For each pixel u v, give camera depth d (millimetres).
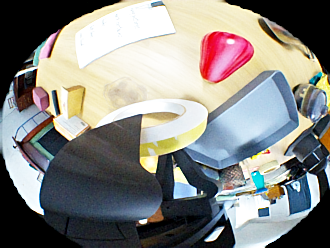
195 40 73
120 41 69
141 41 77
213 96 137
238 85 116
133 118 52
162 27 53
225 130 179
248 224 1490
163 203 55
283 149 211
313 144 97
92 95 149
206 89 131
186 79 123
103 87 137
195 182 55
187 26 52
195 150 235
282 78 64
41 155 470
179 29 58
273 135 162
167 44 82
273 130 160
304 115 72
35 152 404
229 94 130
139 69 115
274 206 1310
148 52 93
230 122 164
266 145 169
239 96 110
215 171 292
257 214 1742
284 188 1513
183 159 71
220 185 53
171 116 174
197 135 78
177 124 73
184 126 69
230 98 129
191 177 59
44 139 619
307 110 59
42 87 107
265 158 254
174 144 66
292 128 120
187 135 67
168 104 130
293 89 81
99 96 151
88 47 64
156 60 103
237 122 162
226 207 1946
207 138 200
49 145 658
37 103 113
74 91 115
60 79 108
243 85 114
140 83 132
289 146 188
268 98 114
